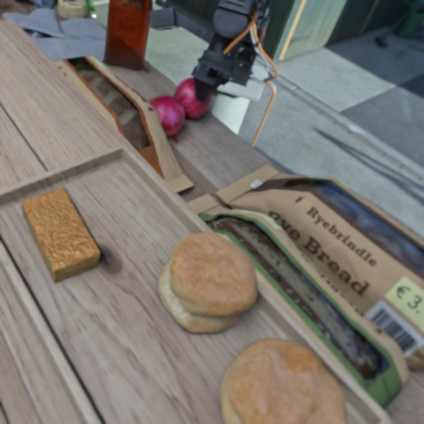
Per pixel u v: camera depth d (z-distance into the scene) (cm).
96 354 28.4
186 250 30.0
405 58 309.2
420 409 46.9
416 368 48.8
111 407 26.1
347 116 241.6
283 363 24.8
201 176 71.1
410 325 46.6
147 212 38.2
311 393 23.6
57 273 31.2
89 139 45.8
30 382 27.2
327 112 242.5
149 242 35.7
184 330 30.3
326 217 54.0
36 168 41.6
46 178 38.1
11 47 58.6
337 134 226.2
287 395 23.4
